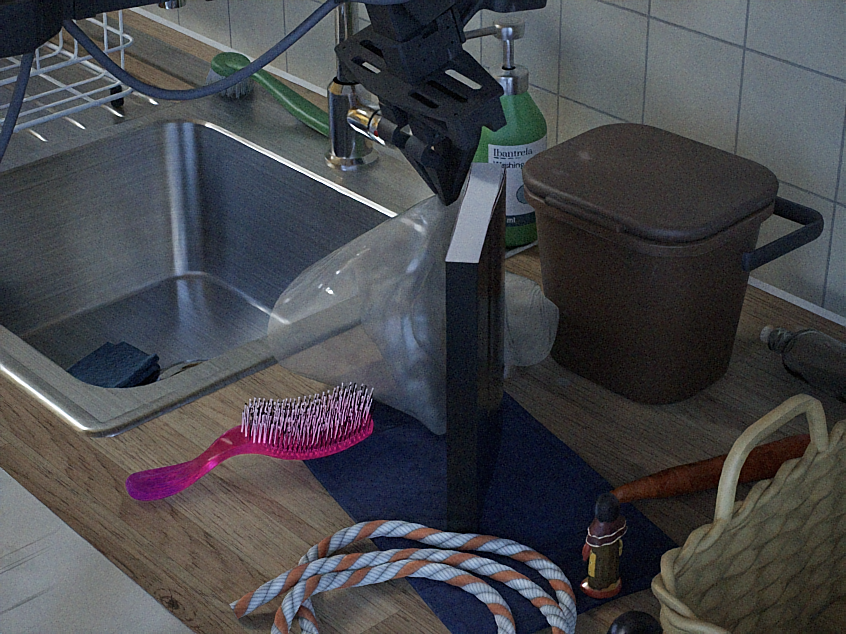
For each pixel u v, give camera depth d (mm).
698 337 1251
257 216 1721
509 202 1469
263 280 1746
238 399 1294
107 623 1021
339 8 1573
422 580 1097
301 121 1722
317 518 1163
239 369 1323
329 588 1080
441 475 1198
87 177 1708
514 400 1280
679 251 1186
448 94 1146
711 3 1367
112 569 1065
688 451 1226
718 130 1408
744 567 972
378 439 1238
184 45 1934
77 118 1768
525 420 1256
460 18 1144
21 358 1345
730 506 942
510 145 1443
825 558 1042
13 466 1221
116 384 1611
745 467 1177
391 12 1102
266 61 1054
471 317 1043
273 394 1299
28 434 1256
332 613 1077
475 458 1095
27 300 1705
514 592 1086
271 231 1710
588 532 1060
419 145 1156
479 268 1034
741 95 1376
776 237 1401
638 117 1471
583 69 1501
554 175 1252
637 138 1306
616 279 1234
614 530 1059
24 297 1702
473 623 1061
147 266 1792
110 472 1213
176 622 1021
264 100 1787
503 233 1145
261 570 1115
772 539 996
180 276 1814
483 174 1130
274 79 1752
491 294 1108
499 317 1156
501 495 1176
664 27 1413
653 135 1311
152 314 1748
